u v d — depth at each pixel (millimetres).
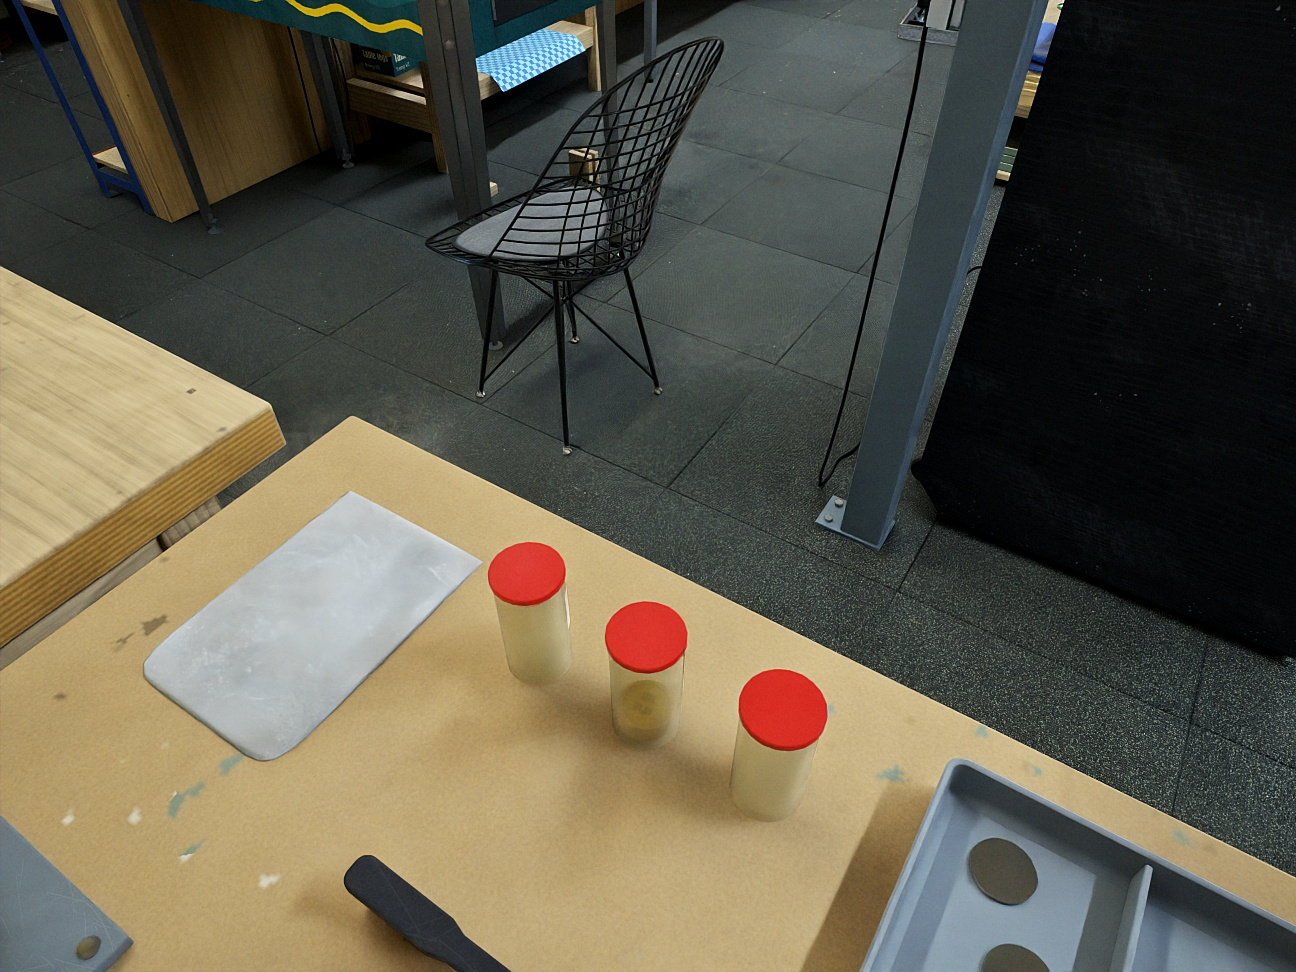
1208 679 1441
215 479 525
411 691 392
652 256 2418
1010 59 1020
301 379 2012
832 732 378
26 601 451
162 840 343
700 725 381
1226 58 1006
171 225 2534
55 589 463
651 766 367
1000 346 1383
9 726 379
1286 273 1105
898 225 2554
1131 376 1296
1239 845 1243
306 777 363
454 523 467
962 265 1229
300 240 2474
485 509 474
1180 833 347
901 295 1287
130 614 423
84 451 507
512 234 1670
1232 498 1326
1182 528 1403
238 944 316
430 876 334
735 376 2027
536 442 1858
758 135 3007
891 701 390
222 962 312
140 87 2313
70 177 2755
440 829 347
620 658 329
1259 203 1075
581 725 380
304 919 323
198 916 323
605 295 2274
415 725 380
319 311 2215
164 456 504
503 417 1917
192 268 2362
